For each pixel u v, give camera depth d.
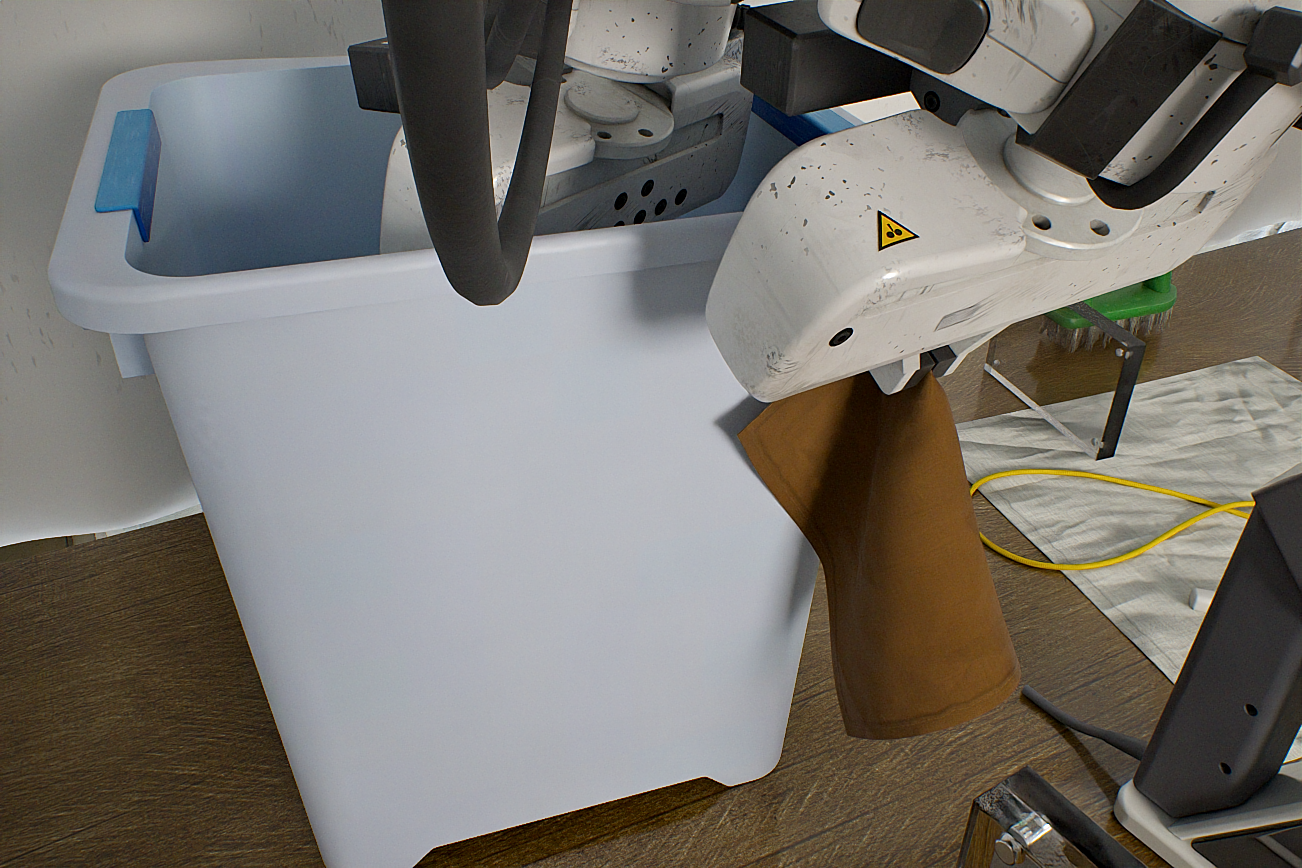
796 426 0.458
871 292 0.294
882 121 0.320
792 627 0.539
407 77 0.080
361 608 0.445
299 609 0.435
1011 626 0.706
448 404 0.404
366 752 0.492
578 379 0.416
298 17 0.678
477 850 0.563
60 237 0.375
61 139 0.642
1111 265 0.381
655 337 0.416
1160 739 0.552
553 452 0.431
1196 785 0.542
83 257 0.361
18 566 0.745
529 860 0.559
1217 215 0.386
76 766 0.605
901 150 0.315
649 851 0.564
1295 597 0.468
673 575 0.491
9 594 0.721
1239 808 0.529
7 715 0.635
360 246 0.602
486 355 0.397
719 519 0.481
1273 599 0.476
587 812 0.583
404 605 0.451
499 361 0.400
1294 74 0.233
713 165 0.528
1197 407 0.931
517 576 0.462
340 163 0.579
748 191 0.566
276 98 0.555
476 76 0.081
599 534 0.463
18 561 0.749
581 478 0.443
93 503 0.763
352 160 0.580
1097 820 0.583
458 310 0.383
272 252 0.589
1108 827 0.579
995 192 0.313
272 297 0.355
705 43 0.412
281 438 0.390
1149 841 0.564
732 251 0.328
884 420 0.449
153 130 0.477
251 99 0.552
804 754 0.618
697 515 0.475
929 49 0.283
